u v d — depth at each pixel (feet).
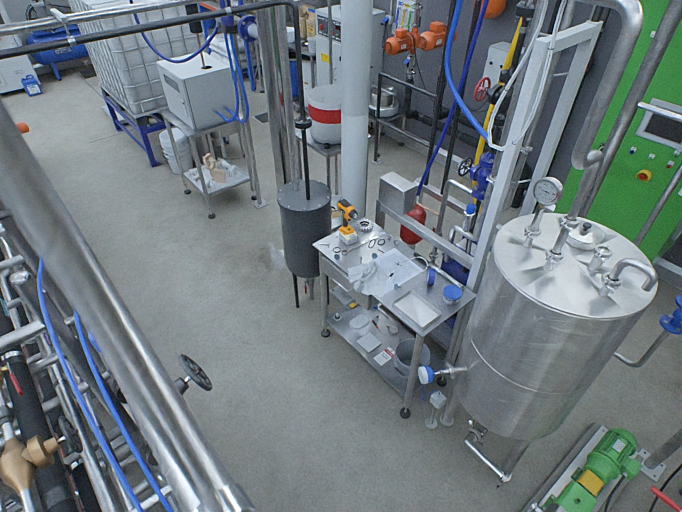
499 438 8.893
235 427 9.063
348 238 8.685
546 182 5.162
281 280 12.173
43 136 18.336
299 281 12.145
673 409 9.358
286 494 8.118
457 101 7.732
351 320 10.264
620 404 9.442
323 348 10.505
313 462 8.543
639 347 10.528
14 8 21.485
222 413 9.289
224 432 8.985
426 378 6.848
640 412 9.307
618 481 7.489
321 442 8.832
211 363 10.197
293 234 9.503
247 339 10.699
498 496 8.093
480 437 8.072
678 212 9.578
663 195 5.974
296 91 20.063
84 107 20.419
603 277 4.991
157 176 16.079
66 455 6.482
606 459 7.504
